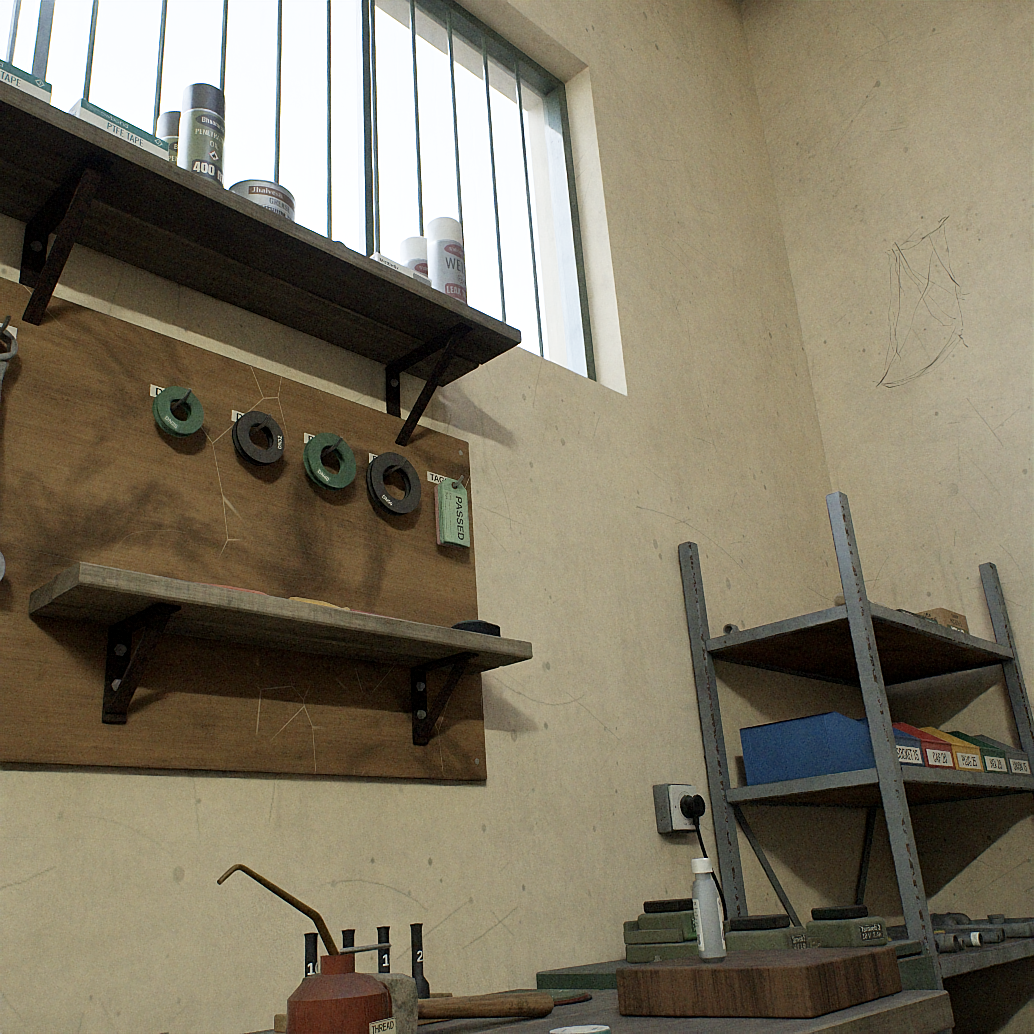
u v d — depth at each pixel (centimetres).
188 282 155.7
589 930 179.5
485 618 183.7
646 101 296.2
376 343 176.2
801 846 238.0
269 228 144.8
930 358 297.1
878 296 313.1
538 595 196.2
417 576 172.0
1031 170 287.9
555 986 162.7
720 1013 108.9
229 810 137.0
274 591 150.3
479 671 171.2
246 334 163.2
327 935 82.5
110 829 124.9
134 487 138.8
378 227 208.2
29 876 116.8
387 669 161.4
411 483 172.4
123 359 143.4
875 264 316.2
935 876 265.8
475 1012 113.3
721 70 346.2
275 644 144.6
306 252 150.6
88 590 115.9
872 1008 107.5
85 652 127.2
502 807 173.1
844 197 329.2
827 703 267.9
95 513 133.6
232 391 155.5
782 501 283.6
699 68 332.6
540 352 237.2
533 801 178.9
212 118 146.3
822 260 330.0
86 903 120.4
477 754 170.0
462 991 155.9
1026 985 246.0
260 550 150.6
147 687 131.7
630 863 192.6
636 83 294.9
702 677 223.1
